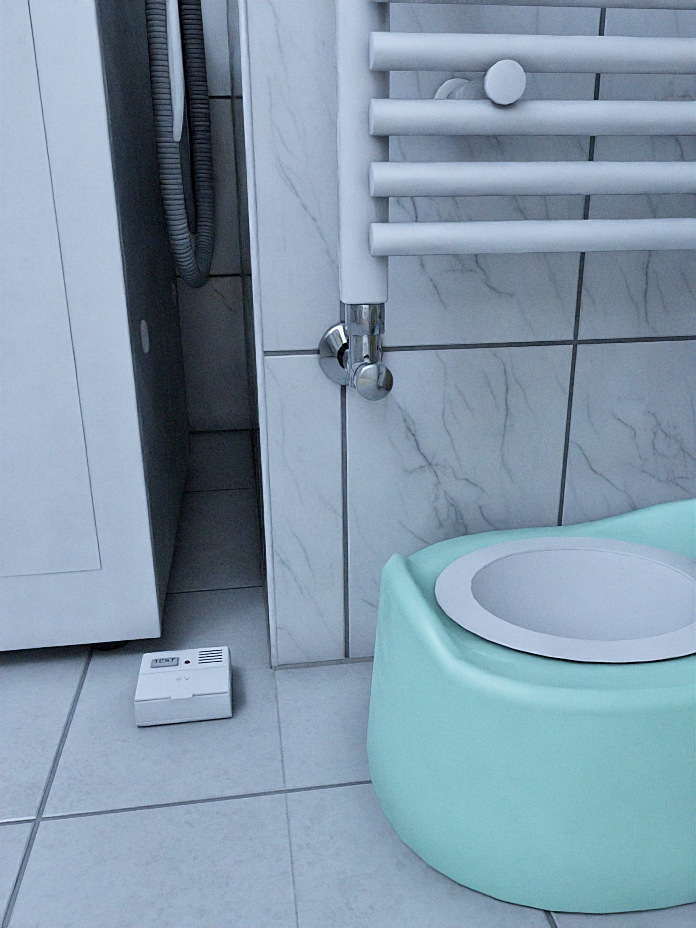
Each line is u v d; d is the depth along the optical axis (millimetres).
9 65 563
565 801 447
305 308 617
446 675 465
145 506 688
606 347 666
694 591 557
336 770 587
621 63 490
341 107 500
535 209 618
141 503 686
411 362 644
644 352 672
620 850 453
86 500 677
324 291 615
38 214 597
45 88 572
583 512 715
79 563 694
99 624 718
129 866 503
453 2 470
